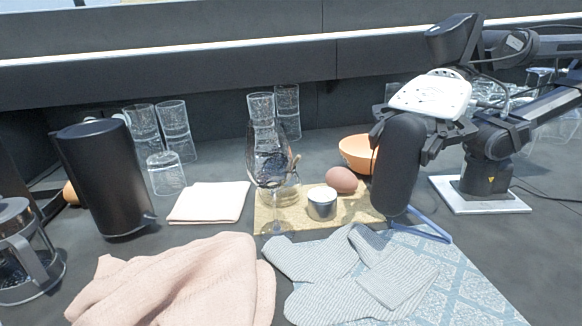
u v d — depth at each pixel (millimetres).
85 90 695
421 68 774
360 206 632
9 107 691
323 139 995
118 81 696
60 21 757
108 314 331
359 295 429
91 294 359
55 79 677
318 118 1073
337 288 442
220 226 608
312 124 1080
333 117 1078
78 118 925
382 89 1056
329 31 848
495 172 591
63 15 752
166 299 389
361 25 851
